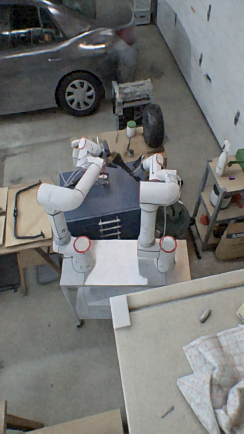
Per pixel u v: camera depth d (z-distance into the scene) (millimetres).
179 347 924
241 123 3217
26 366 2388
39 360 2412
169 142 3888
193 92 4440
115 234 2224
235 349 903
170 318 976
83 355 2428
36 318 2607
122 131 2870
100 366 2379
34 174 3604
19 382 2324
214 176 2395
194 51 4195
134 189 2222
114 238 2347
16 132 4063
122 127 3590
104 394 2267
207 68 3858
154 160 1938
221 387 840
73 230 2151
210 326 959
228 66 3316
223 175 2394
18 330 2551
